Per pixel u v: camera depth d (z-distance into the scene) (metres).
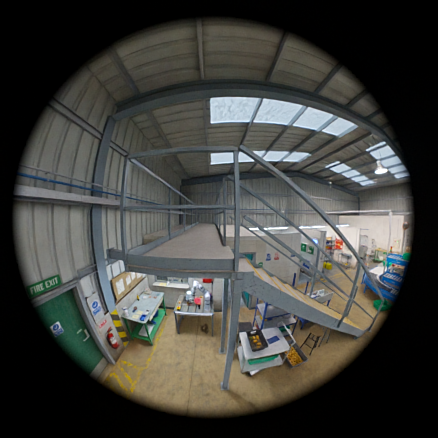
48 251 0.693
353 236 4.155
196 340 2.009
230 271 0.910
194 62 1.107
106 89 1.098
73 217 1.099
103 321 1.225
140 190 2.916
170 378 1.050
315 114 2.147
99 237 1.536
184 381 1.031
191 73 1.314
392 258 1.514
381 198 4.756
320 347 1.258
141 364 1.195
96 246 1.456
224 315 1.687
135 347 1.539
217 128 3.035
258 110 2.184
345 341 1.082
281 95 1.429
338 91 1.178
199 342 1.957
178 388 0.884
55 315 0.568
